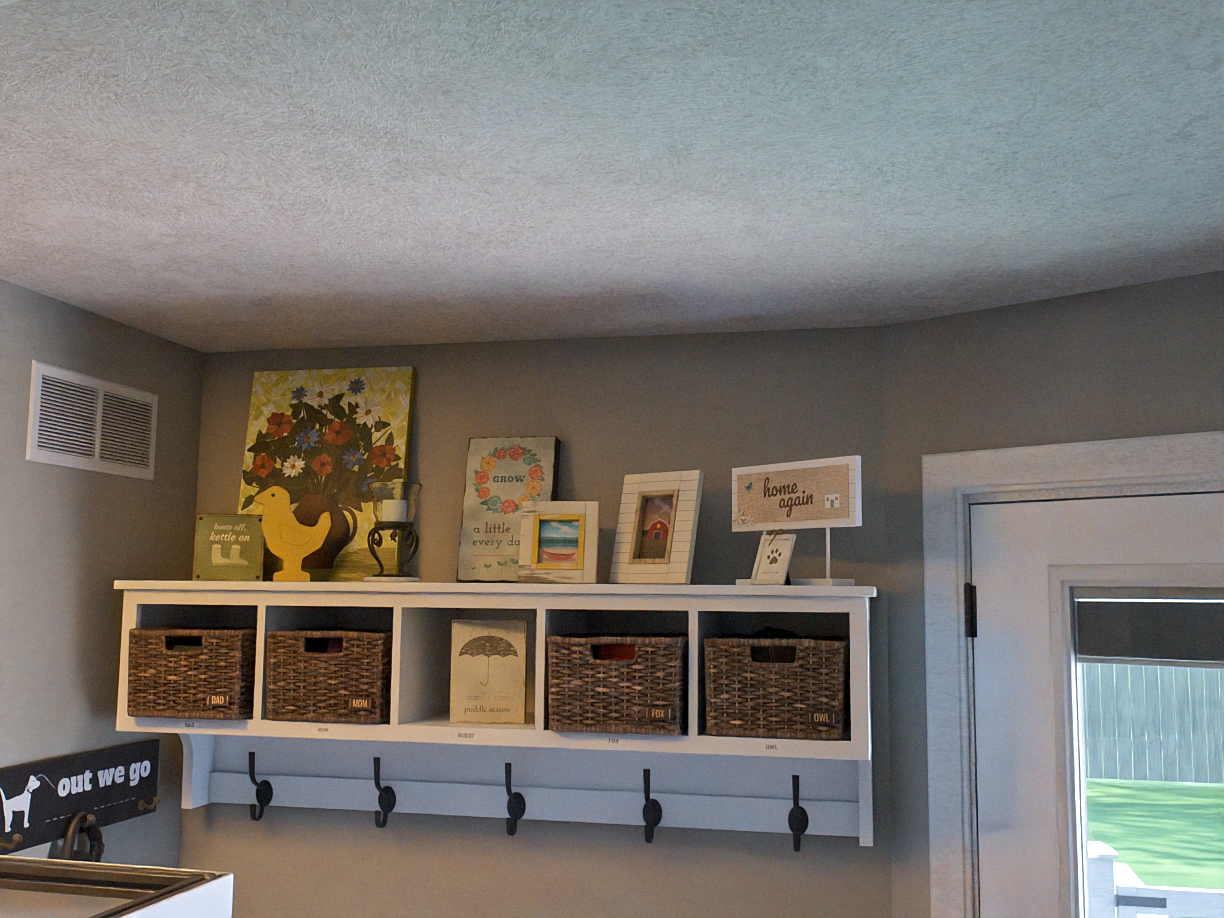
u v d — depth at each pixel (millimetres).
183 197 1782
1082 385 2263
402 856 2672
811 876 2473
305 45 1285
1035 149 1559
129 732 2619
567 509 2493
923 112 1444
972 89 1378
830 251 2024
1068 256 2039
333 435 2783
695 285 2253
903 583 2480
